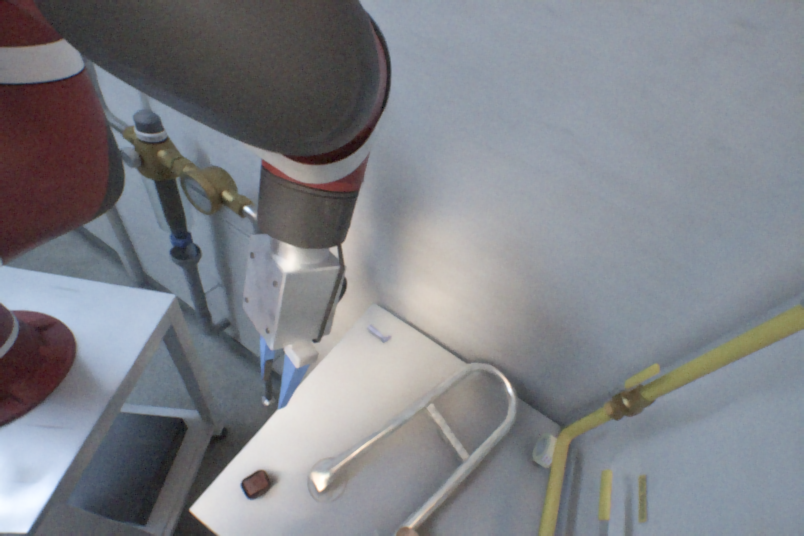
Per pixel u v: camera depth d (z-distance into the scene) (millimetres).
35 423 488
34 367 512
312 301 313
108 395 534
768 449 336
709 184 385
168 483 993
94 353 567
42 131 346
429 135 515
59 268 1538
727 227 399
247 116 131
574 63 383
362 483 517
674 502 395
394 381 642
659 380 390
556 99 410
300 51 119
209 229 1023
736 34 314
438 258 645
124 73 121
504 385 649
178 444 1038
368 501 504
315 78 125
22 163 339
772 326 300
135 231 1328
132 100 841
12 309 576
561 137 431
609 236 470
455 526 515
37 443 474
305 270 290
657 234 440
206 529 1110
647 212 431
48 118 345
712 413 416
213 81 119
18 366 488
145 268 1522
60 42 332
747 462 347
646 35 343
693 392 461
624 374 587
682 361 514
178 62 114
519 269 571
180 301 1524
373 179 614
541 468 611
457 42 427
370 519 491
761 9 299
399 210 625
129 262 1467
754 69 321
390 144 557
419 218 613
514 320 640
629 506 449
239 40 112
